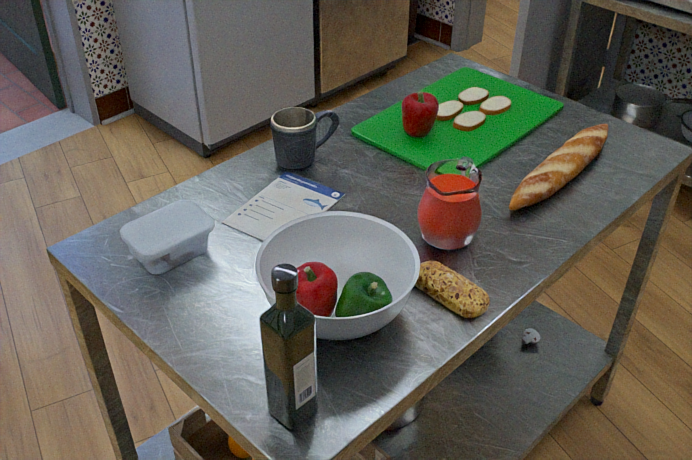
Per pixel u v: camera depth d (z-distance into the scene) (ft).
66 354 7.657
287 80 10.594
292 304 3.063
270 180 5.059
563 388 6.404
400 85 6.152
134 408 7.119
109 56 10.902
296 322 3.089
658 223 5.735
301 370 3.248
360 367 3.755
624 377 7.431
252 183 5.031
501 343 6.819
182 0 8.993
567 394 6.352
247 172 5.135
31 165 10.441
